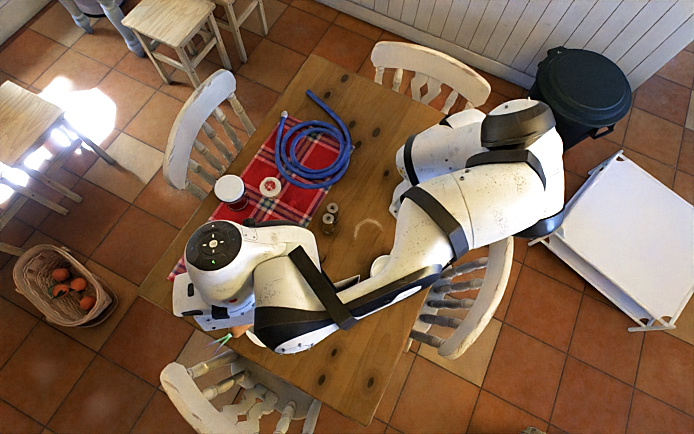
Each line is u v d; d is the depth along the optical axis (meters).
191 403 0.889
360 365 1.011
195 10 1.840
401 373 1.712
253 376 1.269
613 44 1.876
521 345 1.782
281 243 0.492
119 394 1.626
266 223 0.527
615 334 1.822
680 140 2.252
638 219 1.799
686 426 1.691
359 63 2.342
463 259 1.920
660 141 2.243
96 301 1.578
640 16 1.717
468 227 0.459
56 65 2.224
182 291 0.563
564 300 1.870
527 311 1.841
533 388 1.716
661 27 1.715
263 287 0.477
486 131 0.533
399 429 1.631
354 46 2.389
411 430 1.632
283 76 2.277
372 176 1.216
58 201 1.924
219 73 1.217
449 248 0.466
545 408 1.689
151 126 2.108
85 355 1.674
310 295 0.469
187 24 1.806
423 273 0.454
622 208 1.814
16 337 1.686
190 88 2.213
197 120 1.205
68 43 2.287
